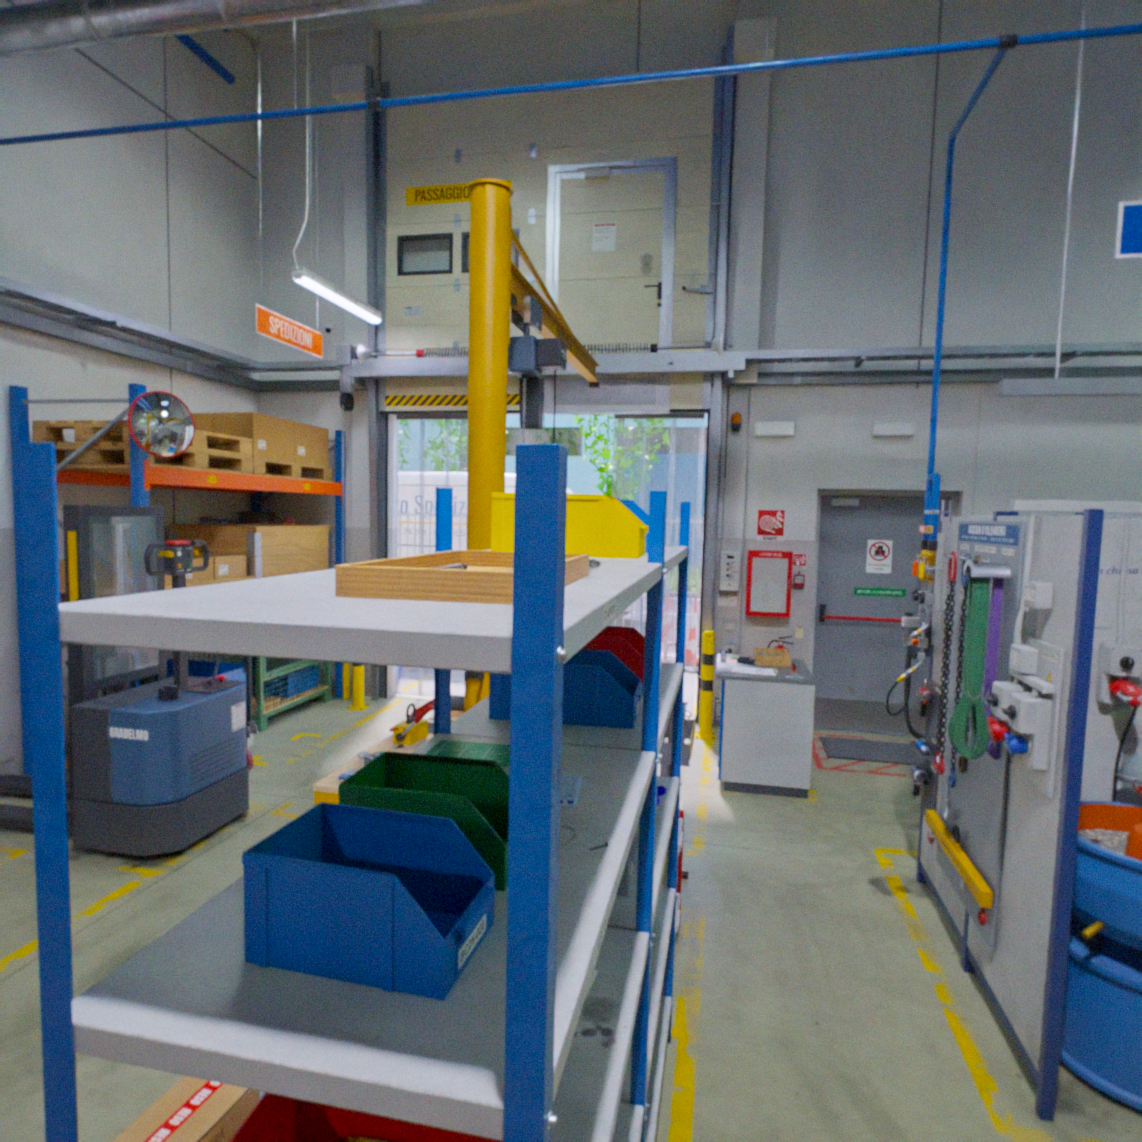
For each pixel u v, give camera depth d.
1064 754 2.276
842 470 6.361
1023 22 5.829
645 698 1.588
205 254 6.646
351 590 0.824
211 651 0.656
